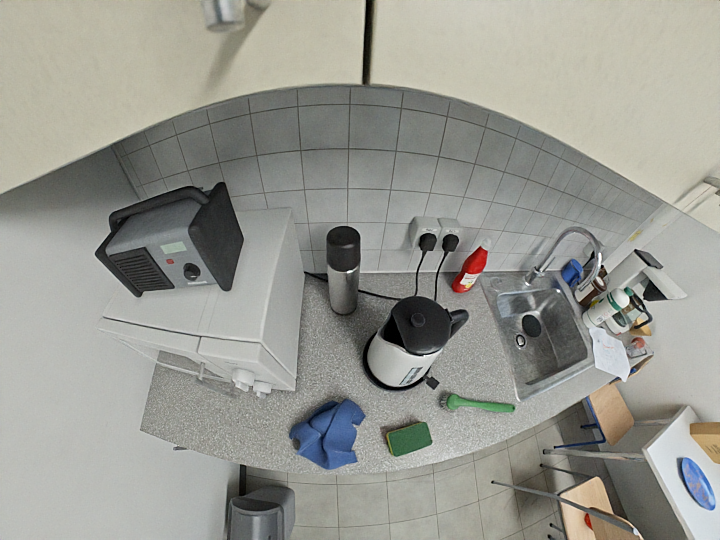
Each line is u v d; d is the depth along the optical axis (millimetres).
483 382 477
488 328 587
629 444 540
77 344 217
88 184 239
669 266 505
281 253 409
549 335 715
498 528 558
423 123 358
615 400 630
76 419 176
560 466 718
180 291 321
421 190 488
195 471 466
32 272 145
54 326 176
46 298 167
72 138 55
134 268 245
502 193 479
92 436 194
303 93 304
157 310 289
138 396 355
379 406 453
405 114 345
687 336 399
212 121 311
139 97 55
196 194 241
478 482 782
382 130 374
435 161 426
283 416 422
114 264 228
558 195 456
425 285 691
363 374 507
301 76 70
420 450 373
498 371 493
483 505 672
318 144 394
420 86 75
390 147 405
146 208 225
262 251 391
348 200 508
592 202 452
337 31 54
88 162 227
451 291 678
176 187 411
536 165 395
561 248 650
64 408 162
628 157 76
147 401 362
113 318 260
